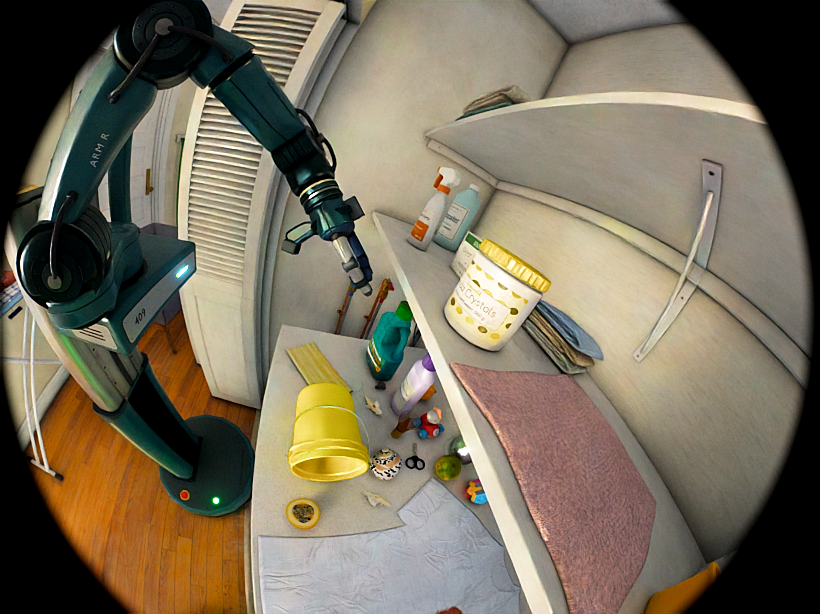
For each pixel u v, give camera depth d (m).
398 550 0.330
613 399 0.341
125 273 0.162
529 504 0.114
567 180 0.389
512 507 0.112
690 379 0.193
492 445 0.159
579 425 0.222
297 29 0.274
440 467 0.534
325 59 0.383
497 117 0.303
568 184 0.406
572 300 0.496
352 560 0.280
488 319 0.260
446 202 0.850
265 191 0.537
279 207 0.683
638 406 0.283
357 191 0.748
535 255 0.633
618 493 0.135
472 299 0.267
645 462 0.205
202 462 0.617
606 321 0.398
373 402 0.686
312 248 0.841
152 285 0.214
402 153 0.691
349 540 0.319
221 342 0.835
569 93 0.457
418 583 0.267
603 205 0.363
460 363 0.238
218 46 0.059
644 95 0.071
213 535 0.482
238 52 0.079
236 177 0.489
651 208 0.215
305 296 0.967
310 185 0.243
